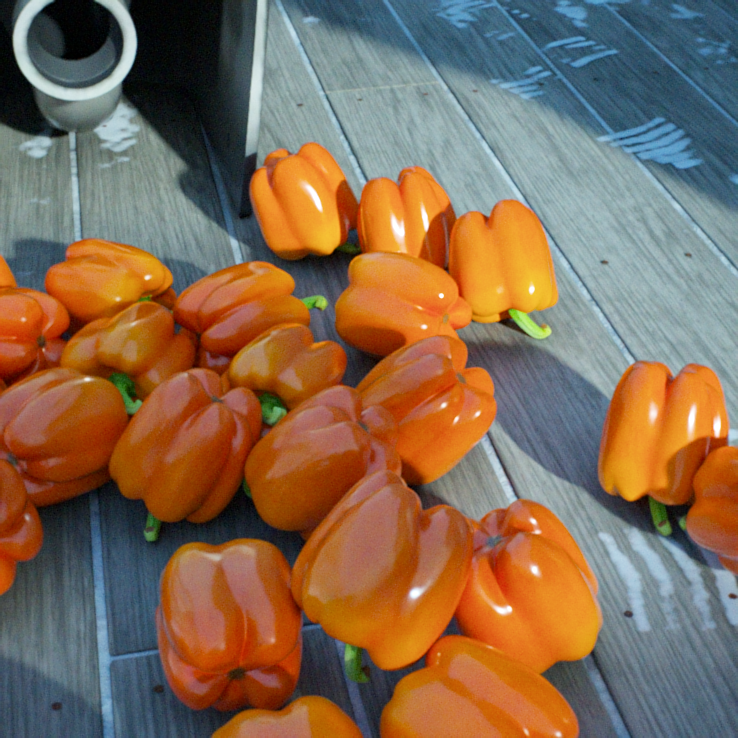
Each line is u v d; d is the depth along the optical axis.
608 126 1.395
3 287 1.015
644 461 0.832
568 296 1.101
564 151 1.338
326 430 0.792
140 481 0.827
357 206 1.138
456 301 0.991
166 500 0.823
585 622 0.720
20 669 0.762
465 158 1.324
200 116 1.409
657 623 0.787
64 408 0.840
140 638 0.783
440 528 0.672
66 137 1.380
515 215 1.010
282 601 0.699
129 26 1.109
